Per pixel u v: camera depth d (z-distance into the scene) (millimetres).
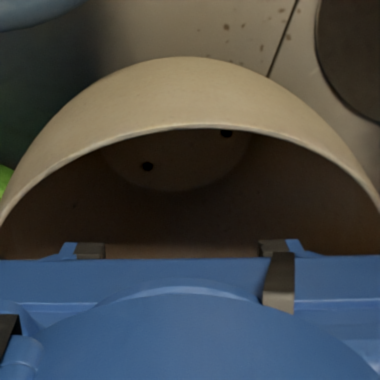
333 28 365
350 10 357
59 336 113
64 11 275
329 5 356
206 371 91
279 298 151
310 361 100
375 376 113
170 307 112
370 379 108
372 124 408
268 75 391
